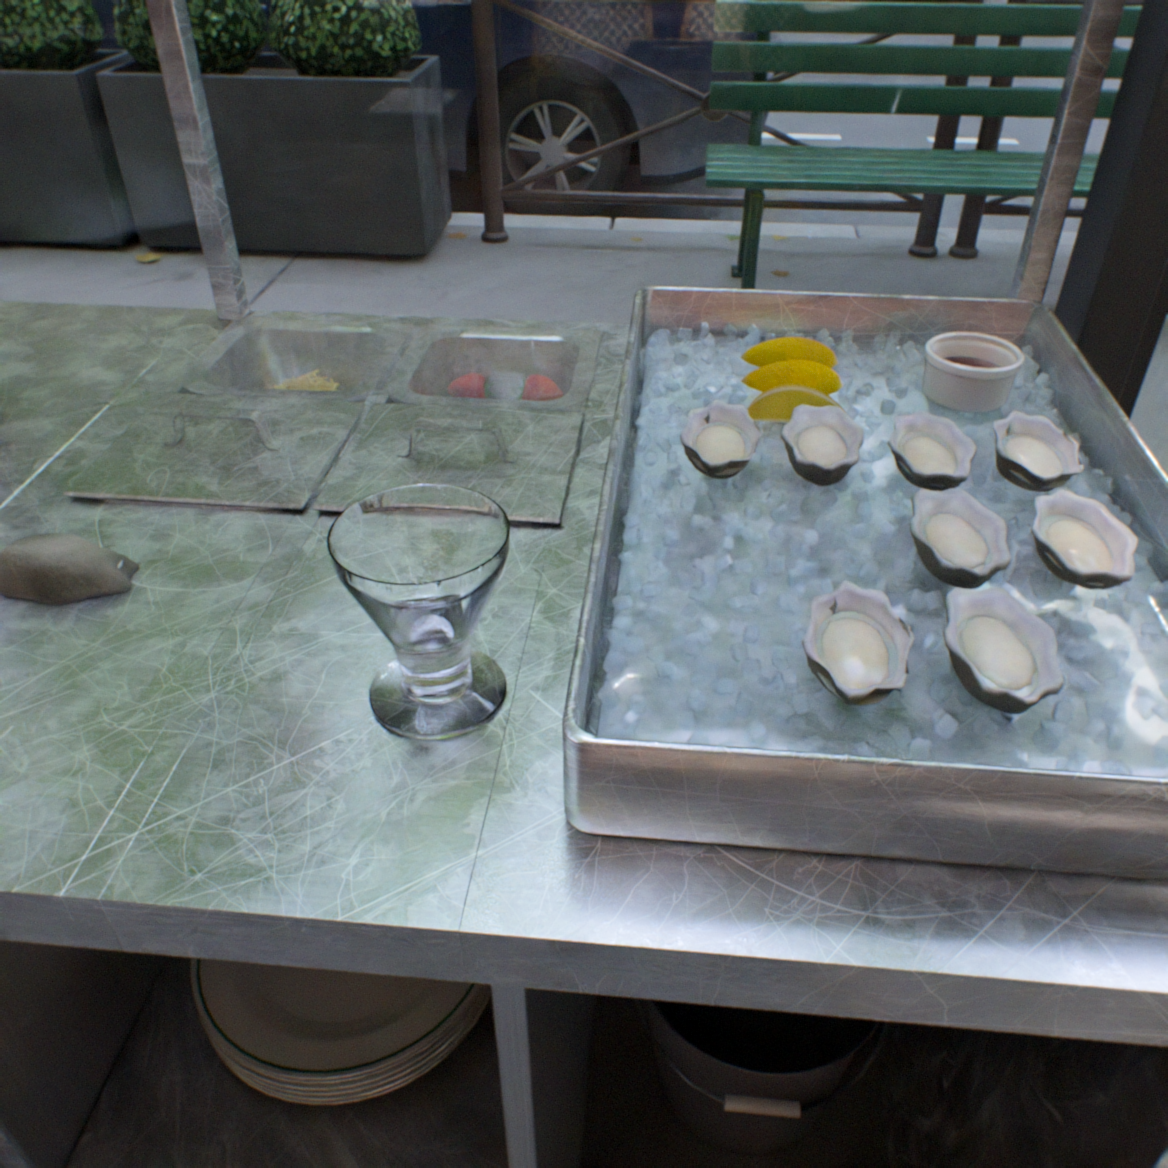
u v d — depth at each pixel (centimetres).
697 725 53.1
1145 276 82.3
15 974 73.0
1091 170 309.6
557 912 44.8
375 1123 83.4
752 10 313.9
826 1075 109.0
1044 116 319.1
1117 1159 64.2
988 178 303.2
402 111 343.4
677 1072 109.2
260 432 75.9
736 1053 132.2
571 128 424.4
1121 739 52.3
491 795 50.2
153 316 99.8
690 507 70.2
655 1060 131.8
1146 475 64.5
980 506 59.5
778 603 61.5
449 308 339.7
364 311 337.5
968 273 367.3
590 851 47.5
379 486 72.6
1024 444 66.7
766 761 43.7
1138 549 65.0
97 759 52.2
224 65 350.0
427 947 45.1
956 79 345.6
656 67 405.3
